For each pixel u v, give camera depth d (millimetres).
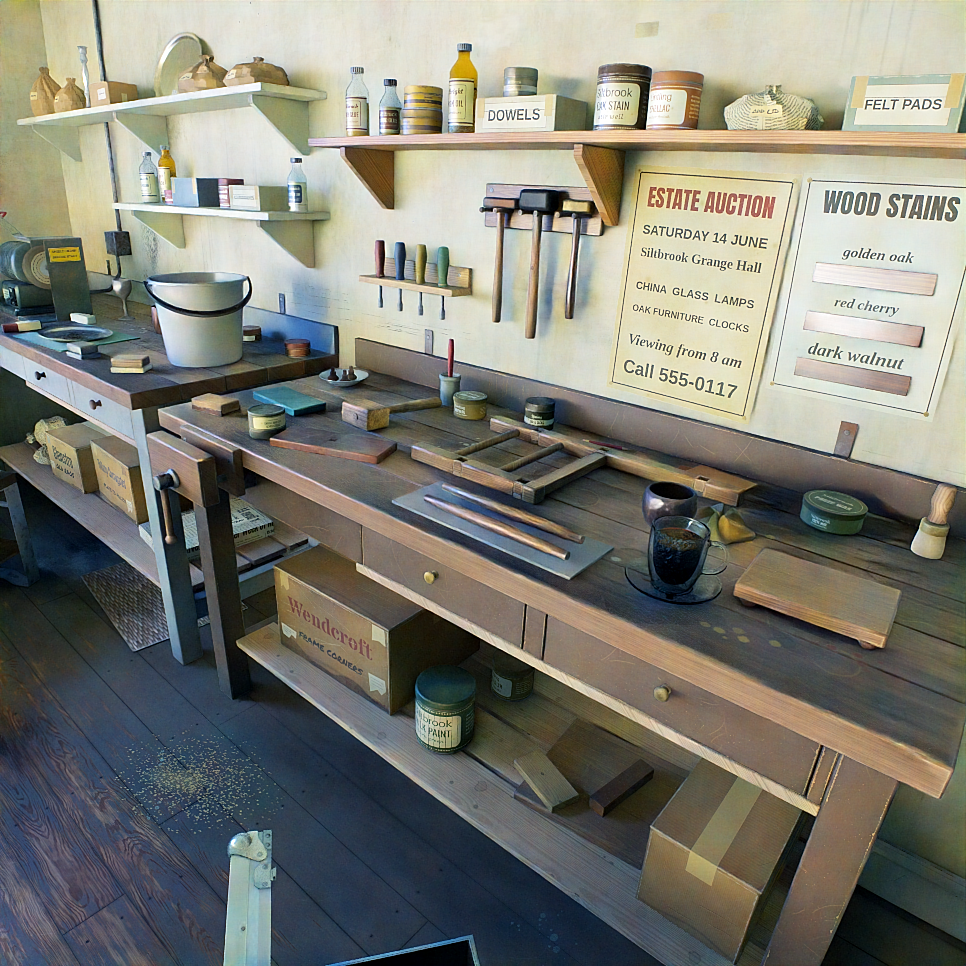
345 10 1776
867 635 853
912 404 1182
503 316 1723
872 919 1415
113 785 1670
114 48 2589
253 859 941
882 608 896
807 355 1276
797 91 1163
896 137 929
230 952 817
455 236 1751
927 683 809
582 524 1176
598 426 1605
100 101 2426
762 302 1303
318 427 1585
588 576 1017
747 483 1357
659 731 985
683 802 1221
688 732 951
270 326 2362
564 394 1643
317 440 1450
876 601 912
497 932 1377
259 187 1961
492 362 1789
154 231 2529
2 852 1473
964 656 861
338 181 1974
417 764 1536
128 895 1405
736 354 1364
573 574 1011
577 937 1372
